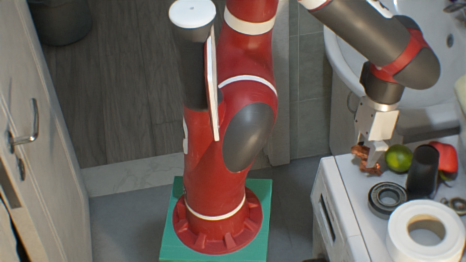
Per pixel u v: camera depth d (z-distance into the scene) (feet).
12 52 5.993
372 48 4.391
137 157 9.679
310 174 9.315
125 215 9.047
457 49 6.779
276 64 8.207
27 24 6.944
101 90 10.589
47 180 6.570
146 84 10.619
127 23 11.596
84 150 9.818
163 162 9.571
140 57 11.027
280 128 8.956
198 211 5.365
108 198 9.243
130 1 11.978
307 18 7.883
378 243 5.232
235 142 4.826
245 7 4.895
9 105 5.527
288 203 9.026
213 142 4.904
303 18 7.874
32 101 5.501
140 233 8.851
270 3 4.902
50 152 6.985
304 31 8.004
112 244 8.767
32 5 10.662
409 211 5.191
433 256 4.928
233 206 5.354
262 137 4.858
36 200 5.922
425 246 4.988
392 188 5.442
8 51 5.839
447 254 4.933
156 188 9.307
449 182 5.563
